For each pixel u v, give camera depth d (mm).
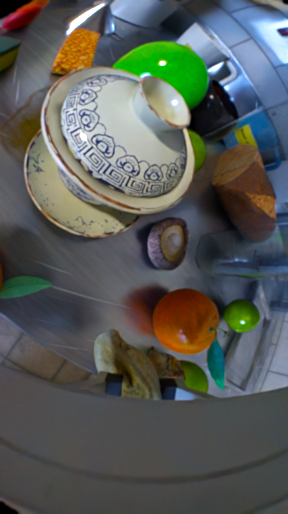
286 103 280
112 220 144
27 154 90
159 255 168
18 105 92
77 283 138
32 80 92
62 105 57
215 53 159
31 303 113
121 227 142
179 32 229
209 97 185
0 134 88
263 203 256
